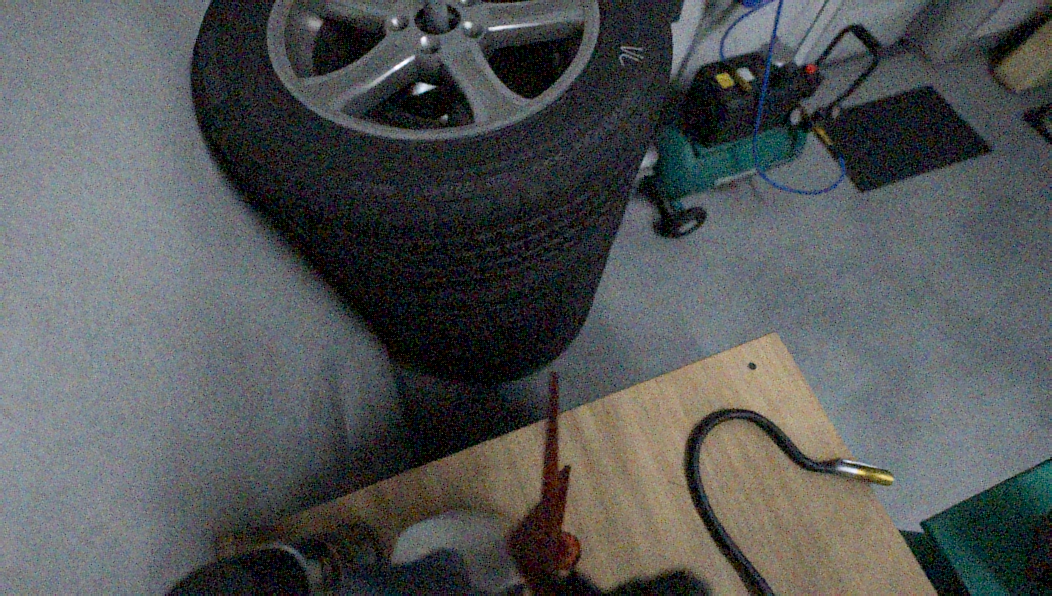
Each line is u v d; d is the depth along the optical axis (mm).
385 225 482
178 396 389
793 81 1165
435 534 280
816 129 1285
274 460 506
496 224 498
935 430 1304
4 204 290
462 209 476
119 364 338
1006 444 1290
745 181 1665
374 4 628
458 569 231
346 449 727
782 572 399
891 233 1578
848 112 1803
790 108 1279
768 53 1058
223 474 413
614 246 1546
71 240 332
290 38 595
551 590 209
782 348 484
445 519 305
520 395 1335
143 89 491
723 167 1365
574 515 416
